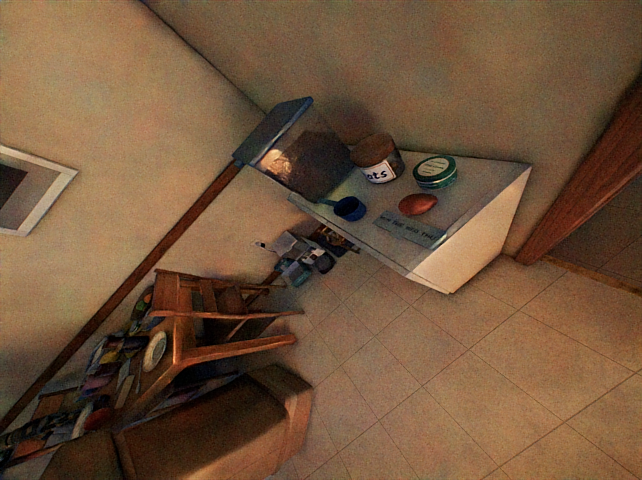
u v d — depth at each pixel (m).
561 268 0.789
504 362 0.757
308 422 1.051
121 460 0.614
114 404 0.827
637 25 0.165
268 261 1.583
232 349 0.989
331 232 1.579
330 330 1.226
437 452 0.747
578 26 0.183
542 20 0.192
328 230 1.656
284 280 1.547
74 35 0.574
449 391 0.805
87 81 0.634
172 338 0.868
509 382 0.727
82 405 1.531
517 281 0.844
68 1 0.540
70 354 1.191
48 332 1.059
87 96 0.652
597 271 0.733
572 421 0.619
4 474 0.998
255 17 0.397
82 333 1.146
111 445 0.669
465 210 0.379
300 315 1.411
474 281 0.929
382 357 0.997
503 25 0.210
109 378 1.022
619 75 0.197
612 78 0.202
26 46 0.549
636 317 0.641
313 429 1.021
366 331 1.101
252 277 1.605
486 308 0.860
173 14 0.562
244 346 1.046
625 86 0.202
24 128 0.629
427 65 0.295
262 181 1.140
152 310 0.752
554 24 0.190
